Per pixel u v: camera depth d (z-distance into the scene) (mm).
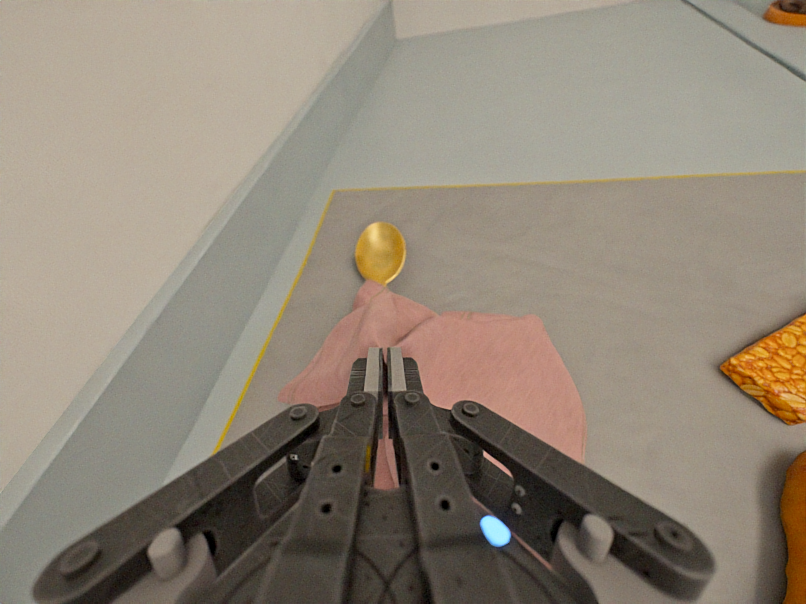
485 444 80
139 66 198
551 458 74
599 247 271
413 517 61
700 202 283
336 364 183
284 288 306
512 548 55
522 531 77
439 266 288
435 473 64
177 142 227
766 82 383
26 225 151
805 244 239
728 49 451
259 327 281
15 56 144
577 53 533
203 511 63
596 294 243
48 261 160
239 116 286
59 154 162
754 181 287
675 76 430
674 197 292
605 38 553
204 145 250
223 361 259
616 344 217
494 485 88
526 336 208
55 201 161
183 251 237
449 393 185
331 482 62
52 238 161
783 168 292
